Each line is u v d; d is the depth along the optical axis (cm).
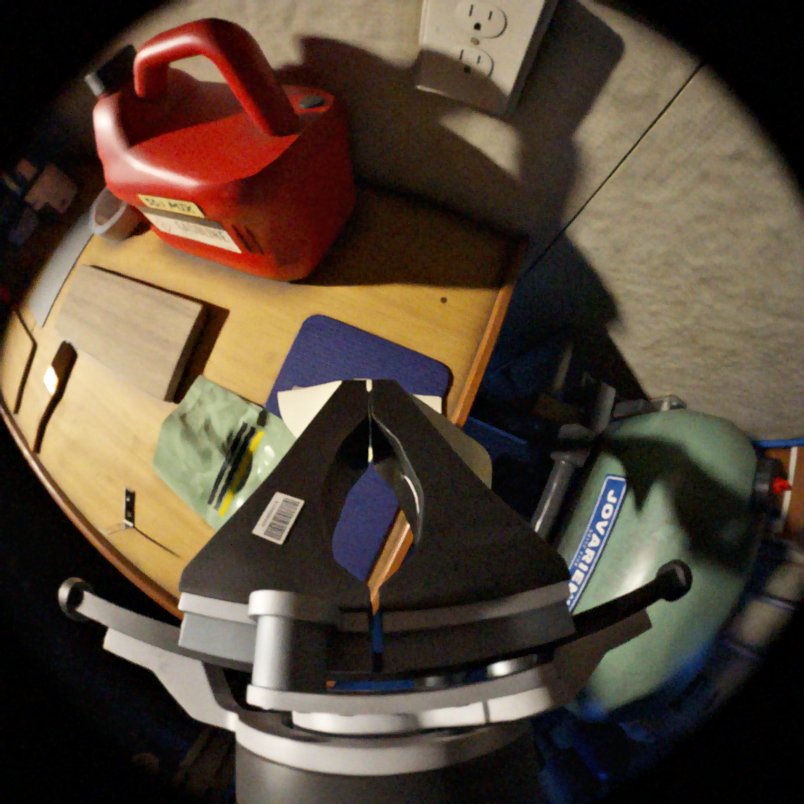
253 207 18.1
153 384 27.6
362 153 29.1
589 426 41.5
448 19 9.4
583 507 29.7
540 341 56.4
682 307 26.8
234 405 28.8
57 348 28.9
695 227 16.8
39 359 28.4
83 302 28.3
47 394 26.7
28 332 28.4
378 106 21.6
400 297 31.9
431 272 32.5
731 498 15.8
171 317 28.7
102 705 37.7
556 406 44.6
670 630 14.0
